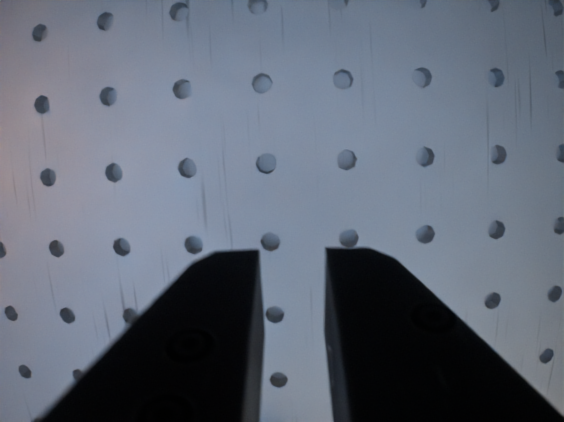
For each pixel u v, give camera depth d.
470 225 0.274
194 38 0.262
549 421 0.052
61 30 0.263
